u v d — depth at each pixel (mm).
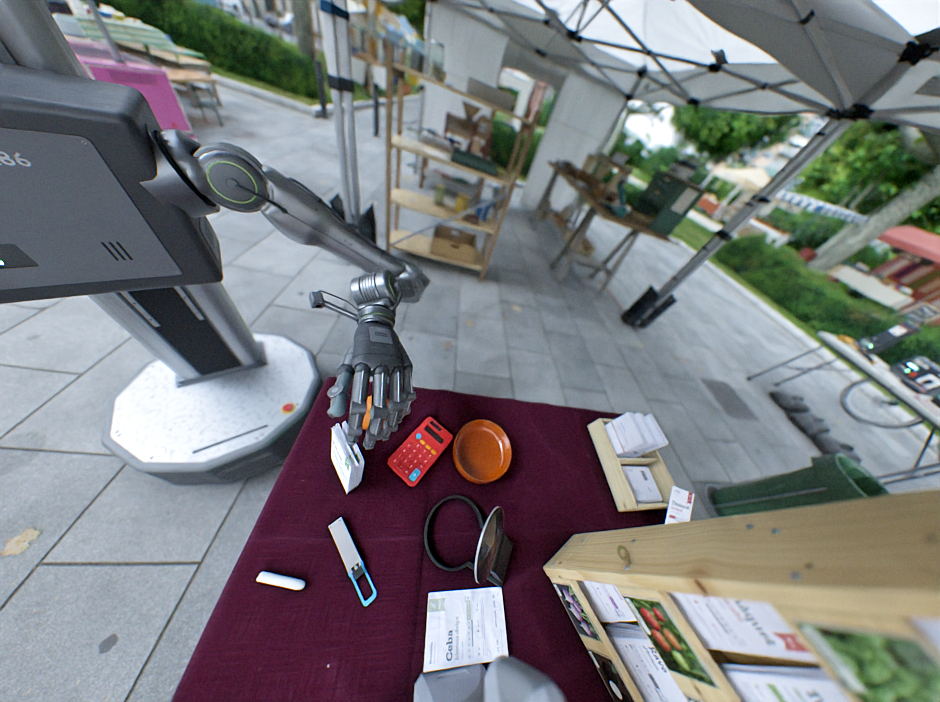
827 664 143
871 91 1286
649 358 2307
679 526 275
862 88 1294
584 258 2778
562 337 2110
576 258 2697
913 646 114
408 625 314
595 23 2767
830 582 137
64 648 573
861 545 143
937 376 1778
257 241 1778
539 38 3010
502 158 5795
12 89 276
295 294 1552
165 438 713
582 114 3553
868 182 21967
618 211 2104
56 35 349
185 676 246
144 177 361
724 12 1099
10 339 949
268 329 1331
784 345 3801
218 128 2933
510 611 351
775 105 1794
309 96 4964
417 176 3938
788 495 1115
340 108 1286
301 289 1595
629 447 517
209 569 730
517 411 590
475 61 3131
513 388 1568
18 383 871
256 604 288
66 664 561
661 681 286
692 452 1657
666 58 2186
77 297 1137
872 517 154
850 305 4169
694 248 6601
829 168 29742
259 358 937
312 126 4112
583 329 2301
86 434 841
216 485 859
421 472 430
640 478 552
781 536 184
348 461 322
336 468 393
